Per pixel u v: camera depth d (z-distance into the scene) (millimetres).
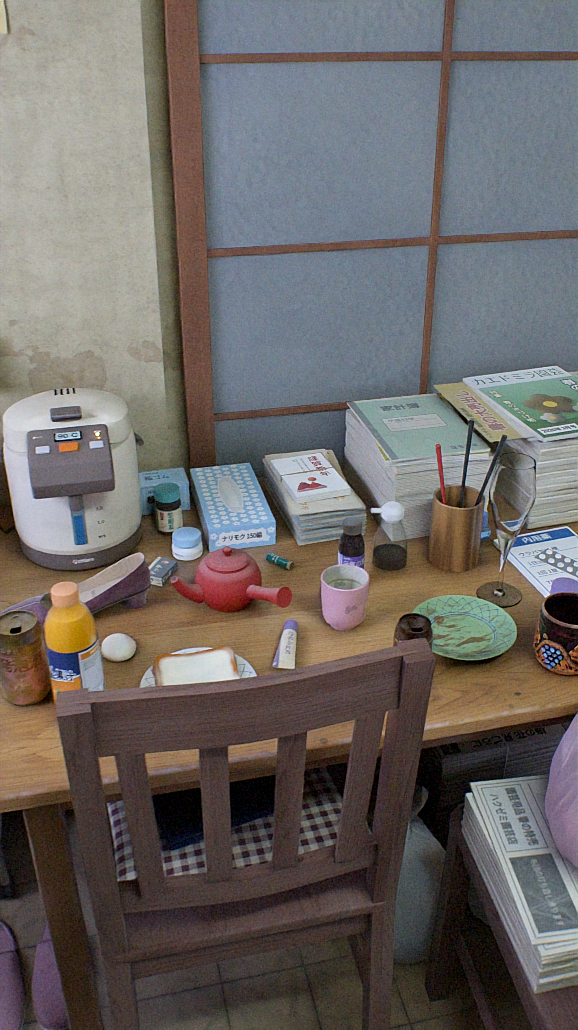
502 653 1385
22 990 1629
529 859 1256
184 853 1337
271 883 1204
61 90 1463
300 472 1712
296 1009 1633
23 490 1503
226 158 1591
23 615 1262
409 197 1699
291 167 1624
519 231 1780
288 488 1675
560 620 1377
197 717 991
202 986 1671
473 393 1769
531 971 1179
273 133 1589
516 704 1288
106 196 1557
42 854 1268
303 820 1388
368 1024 1410
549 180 1745
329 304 1762
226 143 1579
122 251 1607
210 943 1254
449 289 1805
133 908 1185
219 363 1768
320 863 1216
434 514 1549
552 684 1324
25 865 1898
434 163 1679
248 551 1626
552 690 1313
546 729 1936
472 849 1361
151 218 1592
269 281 1714
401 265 1758
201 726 998
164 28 1494
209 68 1516
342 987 1670
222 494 1707
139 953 1231
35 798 1149
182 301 1680
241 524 1614
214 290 1698
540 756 1938
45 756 1198
